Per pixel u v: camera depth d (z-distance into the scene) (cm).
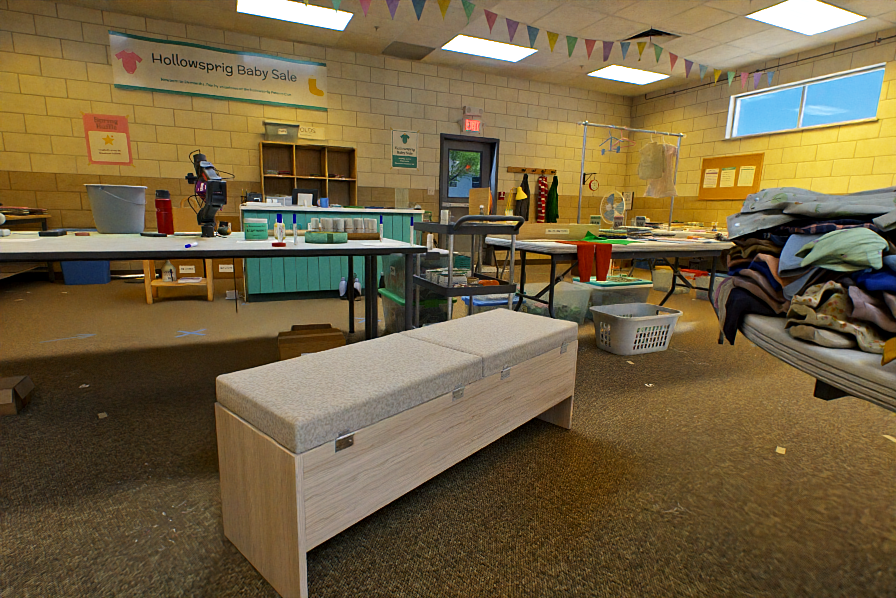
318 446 102.2
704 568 123.3
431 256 303.0
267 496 108.9
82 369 258.5
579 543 131.4
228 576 116.9
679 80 734.5
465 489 155.4
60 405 212.5
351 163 645.3
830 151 576.6
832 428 207.5
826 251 70.5
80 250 168.6
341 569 119.9
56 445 177.7
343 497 109.3
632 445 187.7
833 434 201.7
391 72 661.2
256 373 124.2
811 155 595.4
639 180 844.5
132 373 254.1
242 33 576.3
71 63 516.6
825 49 575.5
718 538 134.9
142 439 183.5
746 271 87.8
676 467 172.2
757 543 133.2
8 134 505.7
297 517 100.4
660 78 724.0
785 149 622.3
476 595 112.8
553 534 134.8
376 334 289.2
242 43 579.9
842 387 59.7
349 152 652.0
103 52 526.2
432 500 149.1
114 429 191.1
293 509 101.0
